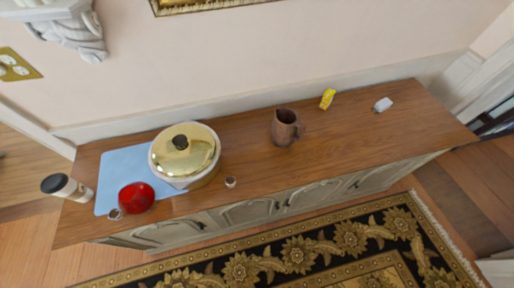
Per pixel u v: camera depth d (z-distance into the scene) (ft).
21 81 2.438
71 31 1.871
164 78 2.827
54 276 4.610
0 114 2.677
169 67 2.711
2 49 2.134
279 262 4.632
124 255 4.782
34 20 1.755
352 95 3.875
